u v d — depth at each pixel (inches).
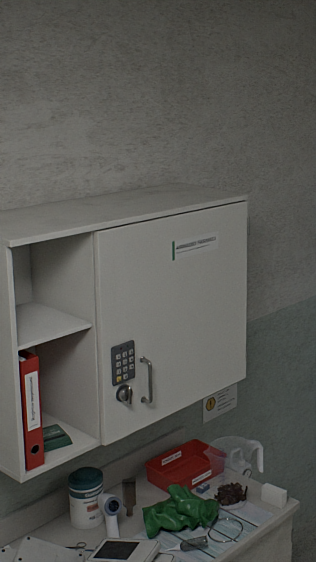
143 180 100.47
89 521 94.15
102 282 81.03
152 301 87.44
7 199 84.72
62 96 88.37
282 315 130.90
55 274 85.08
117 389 85.20
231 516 97.90
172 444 112.04
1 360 75.91
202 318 94.90
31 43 84.07
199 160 108.41
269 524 96.75
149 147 100.41
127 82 95.74
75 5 87.85
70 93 89.19
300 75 124.32
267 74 117.53
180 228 89.25
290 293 131.79
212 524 96.13
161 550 90.83
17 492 92.06
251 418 128.35
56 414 89.75
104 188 95.45
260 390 129.17
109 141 94.92
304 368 139.15
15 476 78.09
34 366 77.19
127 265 83.50
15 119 83.96
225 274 97.13
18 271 86.69
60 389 88.35
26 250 87.11
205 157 109.31
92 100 91.87
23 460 77.46
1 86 81.99
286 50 120.36
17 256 86.28
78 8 88.24
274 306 128.60
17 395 75.63
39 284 87.35
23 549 84.08
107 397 84.19
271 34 116.80
